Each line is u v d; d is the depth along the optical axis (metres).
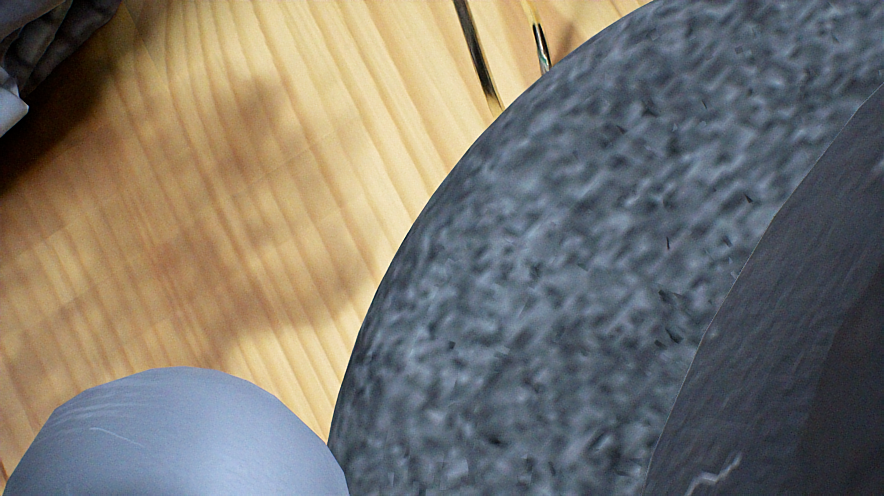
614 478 0.212
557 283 0.220
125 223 0.397
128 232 0.396
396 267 0.231
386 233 0.378
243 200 0.391
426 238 0.229
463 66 0.382
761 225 0.214
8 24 0.374
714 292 0.214
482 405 0.219
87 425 0.081
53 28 0.398
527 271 0.222
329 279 0.378
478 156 0.231
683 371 0.213
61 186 0.405
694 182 0.218
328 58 0.393
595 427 0.215
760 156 0.217
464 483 0.218
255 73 0.398
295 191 0.387
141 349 0.389
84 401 0.083
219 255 0.389
